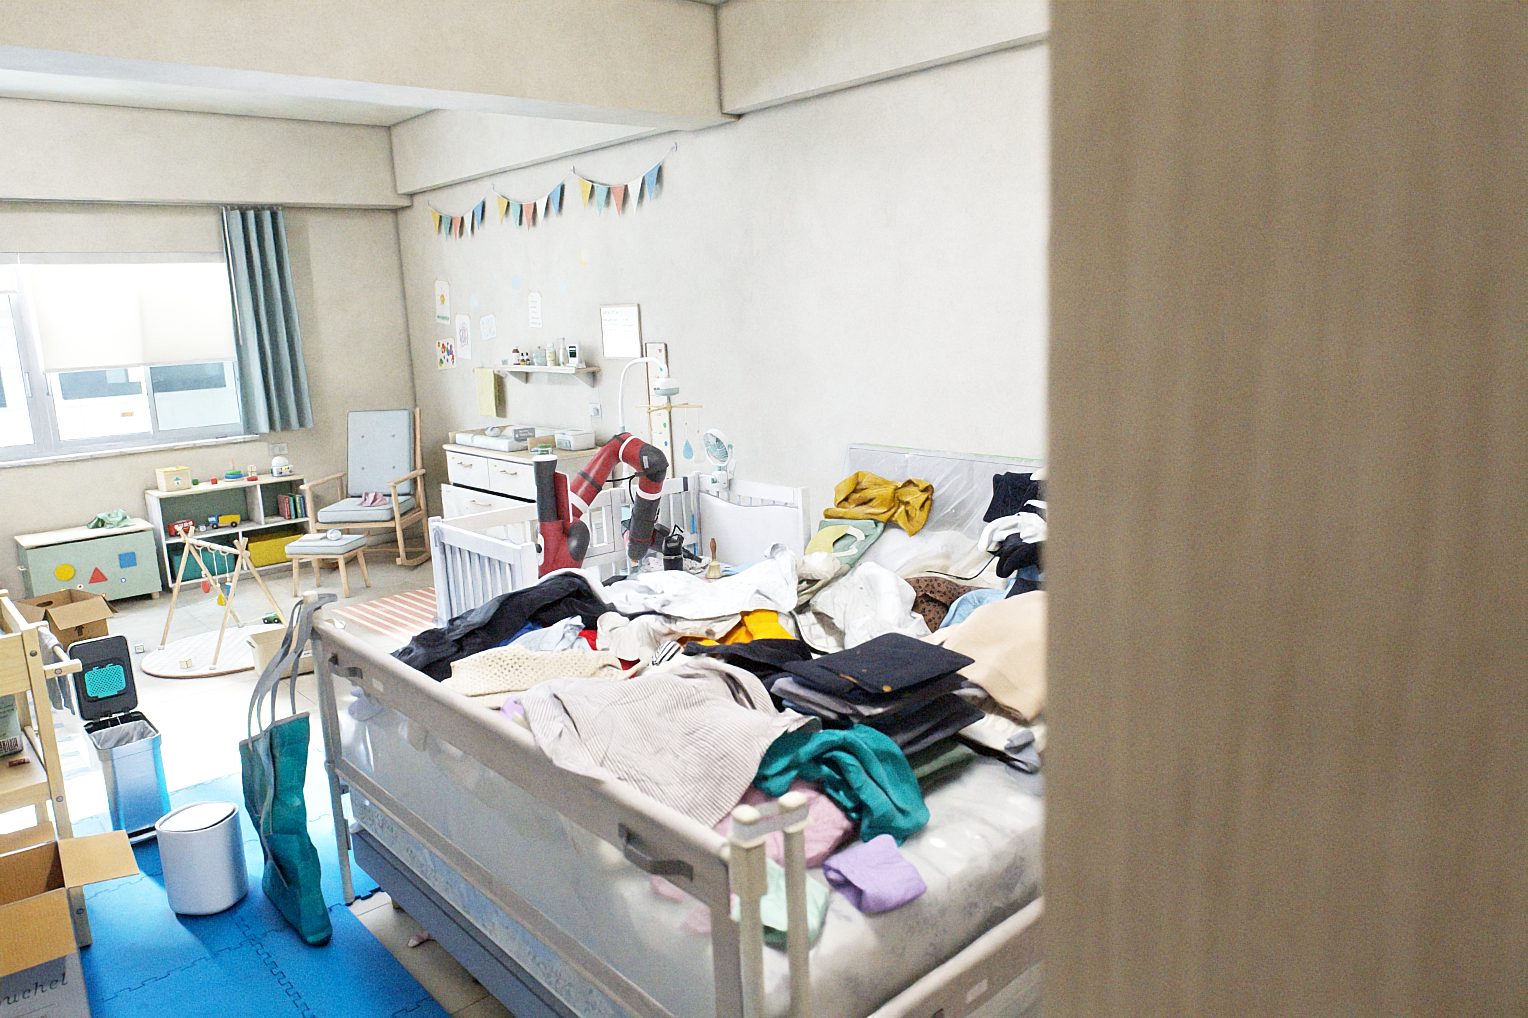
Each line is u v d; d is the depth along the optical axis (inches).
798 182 183.34
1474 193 16.03
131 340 265.59
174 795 150.77
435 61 153.60
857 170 172.93
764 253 192.55
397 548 306.08
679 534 167.02
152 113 252.46
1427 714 17.66
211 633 227.16
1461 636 17.10
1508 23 15.40
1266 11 17.81
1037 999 81.53
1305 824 19.49
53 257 252.42
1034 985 86.10
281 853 111.09
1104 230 20.63
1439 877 17.91
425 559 288.65
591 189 230.35
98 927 118.38
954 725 87.64
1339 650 18.55
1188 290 19.56
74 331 257.35
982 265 157.63
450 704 86.19
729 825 74.03
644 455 149.40
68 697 119.56
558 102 167.96
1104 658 22.13
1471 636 16.99
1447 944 17.99
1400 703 17.94
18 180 236.69
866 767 78.97
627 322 227.43
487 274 270.93
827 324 183.47
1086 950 23.66
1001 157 152.29
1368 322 17.39
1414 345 16.95
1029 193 149.80
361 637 222.58
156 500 261.27
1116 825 22.55
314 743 168.07
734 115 191.08
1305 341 18.17
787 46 174.34
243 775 119.28
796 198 184.30
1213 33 18.51
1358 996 19.26
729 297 201.72
